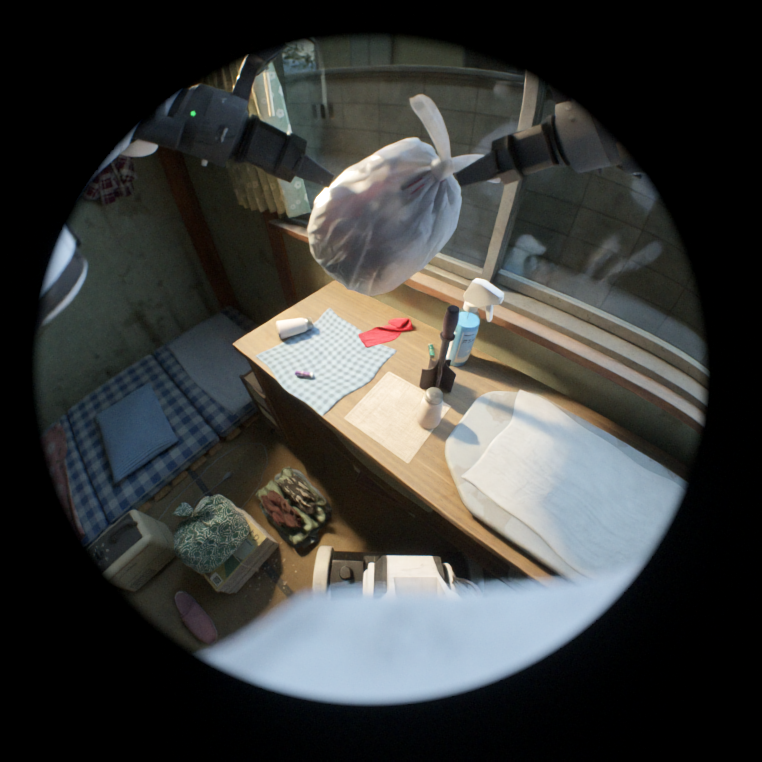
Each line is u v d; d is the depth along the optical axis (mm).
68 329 1383
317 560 970
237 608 1007
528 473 583
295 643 52
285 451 1452
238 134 309
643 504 518
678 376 553
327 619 59
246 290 1850
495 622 57
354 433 691
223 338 1861
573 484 561
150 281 1647
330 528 1214
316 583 921
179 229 1631
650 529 482
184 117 263
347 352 863
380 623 59
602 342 624
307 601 72
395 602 65
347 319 967
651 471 564
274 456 1435
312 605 68
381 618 60
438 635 55
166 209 1516
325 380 797
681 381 543
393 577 525
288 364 839
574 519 516
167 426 1373
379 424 704
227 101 280
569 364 708
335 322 957
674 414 533
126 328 1660
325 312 991
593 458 596
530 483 569
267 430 1531
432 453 654
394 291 974
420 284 818
